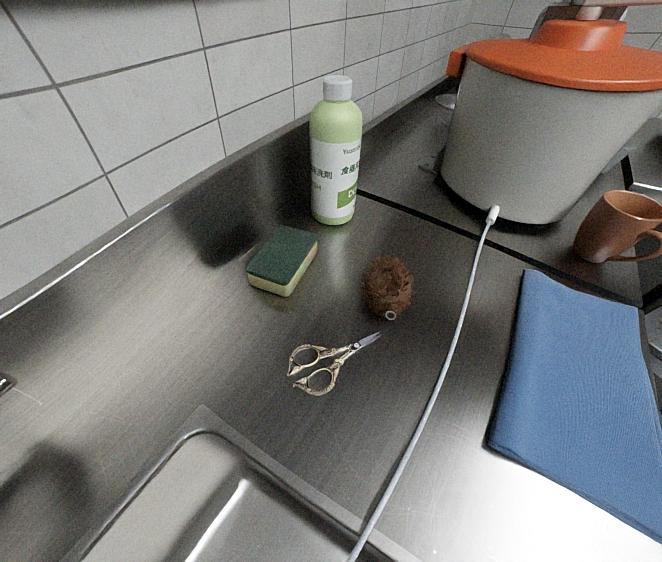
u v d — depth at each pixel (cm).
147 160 29.4
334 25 43.3
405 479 27.8
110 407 31.7
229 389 33.7
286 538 42.8
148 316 35.6
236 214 41.8
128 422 30.7
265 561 40.9
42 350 25.6
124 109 25.1
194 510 39.7
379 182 61.5
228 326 39.2
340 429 31.1
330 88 36.8
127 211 30.0
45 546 23.8
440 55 90.5
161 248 33.2
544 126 39.3
